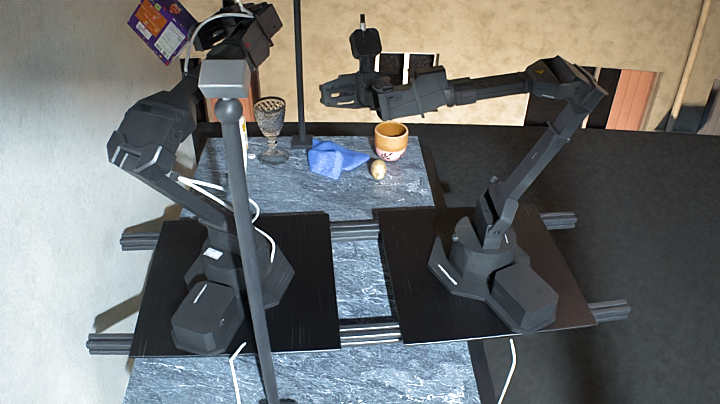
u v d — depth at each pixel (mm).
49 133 883
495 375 1879
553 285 1049
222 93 480
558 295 954
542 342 1998
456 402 876
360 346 970
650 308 2128
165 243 1124
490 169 2948
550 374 1877
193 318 895
